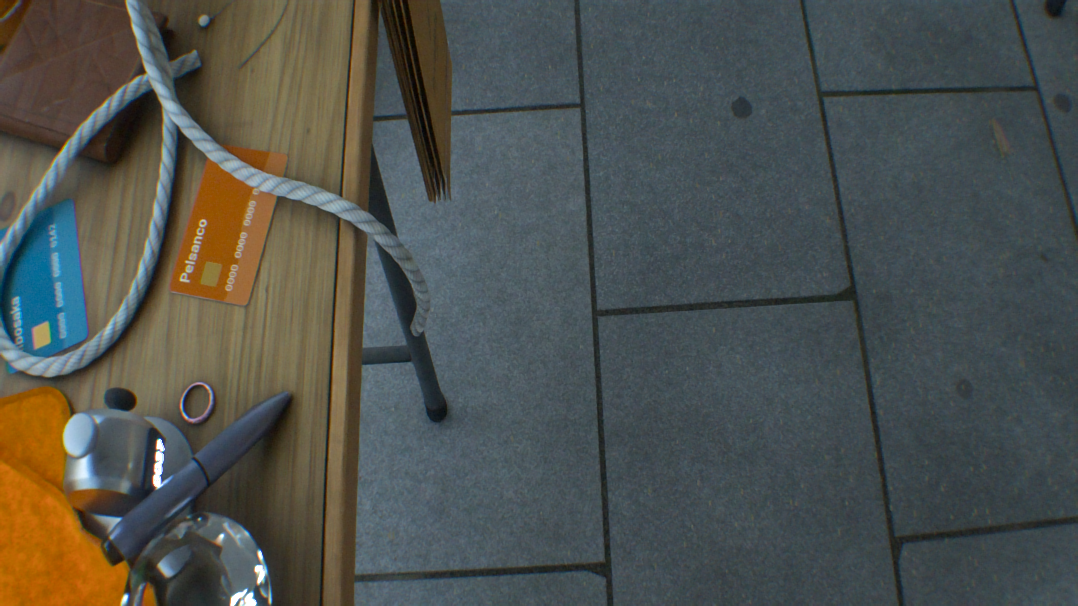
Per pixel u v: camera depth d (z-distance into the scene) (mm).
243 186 552
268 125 569
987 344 1309
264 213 545
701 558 1208
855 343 1314
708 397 1290
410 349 1112
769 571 1199
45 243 541
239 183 553
